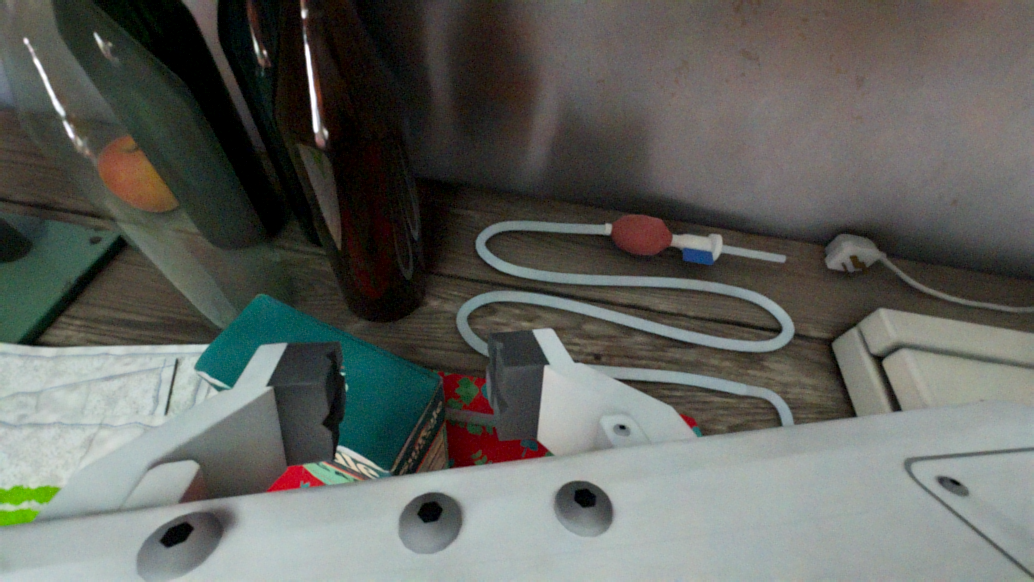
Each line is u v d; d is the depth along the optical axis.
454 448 0.319
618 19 0.346
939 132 0.383
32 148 0.462
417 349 0.366
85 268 0.368
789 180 0.442
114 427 0.290
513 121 0.431
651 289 0.430
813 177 0.435
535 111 0.419
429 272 0.419
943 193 0.430
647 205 0.493
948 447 0.054
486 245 0.443
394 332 0.373
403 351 0.363
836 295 0.450
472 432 0.327
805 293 0.448
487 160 0.473
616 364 0.376
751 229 0.500
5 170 0.439
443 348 0.369
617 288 0.427
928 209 0.447
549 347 0.089
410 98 0.426
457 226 0.455
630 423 0.066
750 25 0.337
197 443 0.060
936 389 0.309
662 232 0.427
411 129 0.455
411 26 0.372
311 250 0.419
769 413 0.363
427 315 0.387
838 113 0.381
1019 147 0.383
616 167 0.458
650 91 0.388
